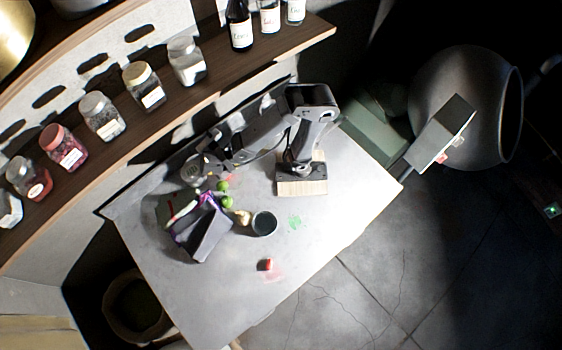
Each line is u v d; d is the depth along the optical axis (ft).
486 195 5.992
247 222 2.965
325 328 4.974
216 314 2.644
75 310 3.286
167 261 2.878
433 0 4.667
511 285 4.996
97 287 4.143
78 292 3.690
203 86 2.047
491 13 5.710
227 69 2.116
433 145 2.411
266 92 3.432
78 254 3.152
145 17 1.720
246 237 2.980
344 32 3.649
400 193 6.096
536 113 4.647
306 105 1.927
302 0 2.091
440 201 5.979
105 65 1.784
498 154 2.796
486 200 5.937
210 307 2.674
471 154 2.936
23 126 1.550
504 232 5.565
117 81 1.972
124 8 1.056
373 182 3.208
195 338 2.537
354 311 5.087
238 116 3.385
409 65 6.869
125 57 1.863
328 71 4.239
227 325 2.596
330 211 3.077
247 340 4.914
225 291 2.743
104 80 1.873
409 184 6.183
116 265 4.110
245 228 3.021
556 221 5.164
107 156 1.816
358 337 4.864
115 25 1.598
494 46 5.742
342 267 5.468
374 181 3.213
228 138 3.506
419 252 5.515
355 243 5.665
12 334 1.653
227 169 2.583
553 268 4.992
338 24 3.404
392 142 4.611
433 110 3.043
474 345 4.534
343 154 3.371
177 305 2.680
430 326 4.840
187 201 3.037
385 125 4.762
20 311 2.158
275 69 3.326
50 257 2.741
